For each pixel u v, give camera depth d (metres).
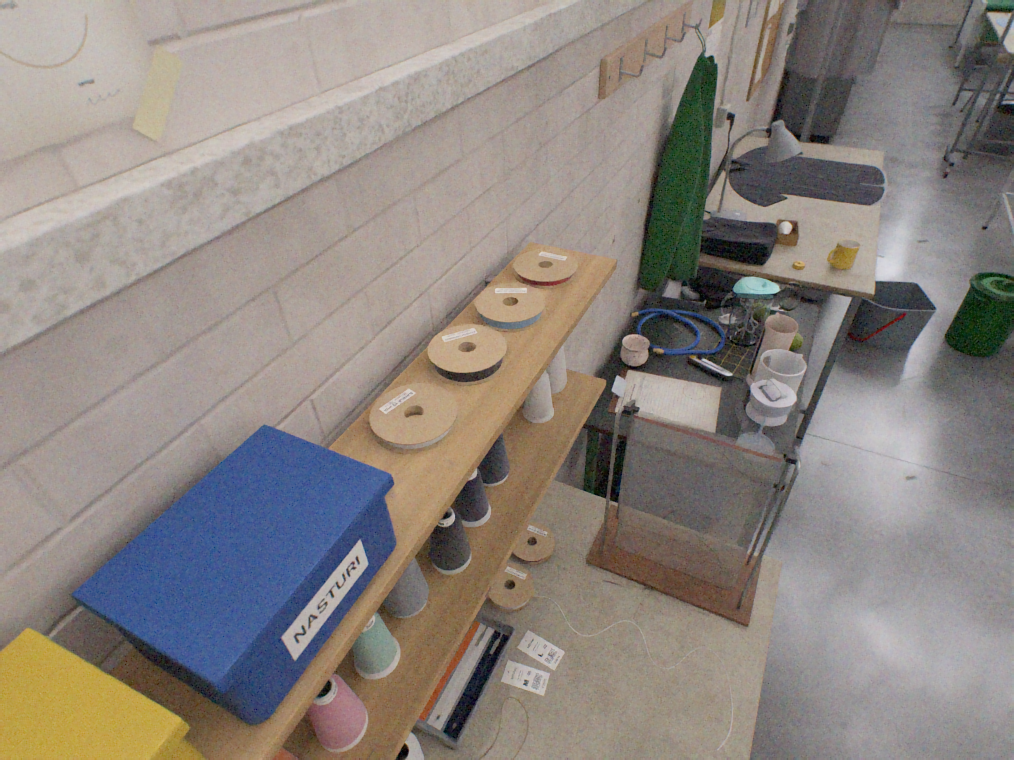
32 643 0.431
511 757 1.092
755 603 1.306
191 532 0.500
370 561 0.560
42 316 0.384
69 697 0.401
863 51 3.954
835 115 5.484
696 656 1.222
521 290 0.937
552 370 1.159
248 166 0.493
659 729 1.120
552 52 0.950
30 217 0.383
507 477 1.033
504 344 0.822
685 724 1.126
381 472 0.545
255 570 0.471
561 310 0.925
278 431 0.590
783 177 3.028
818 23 3.977
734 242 2.353
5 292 0.362
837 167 3.105
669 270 2.159
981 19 7.403
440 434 0.704
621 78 1.353
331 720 0.671
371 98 0.603
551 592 1.341
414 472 0.681
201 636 0.431
